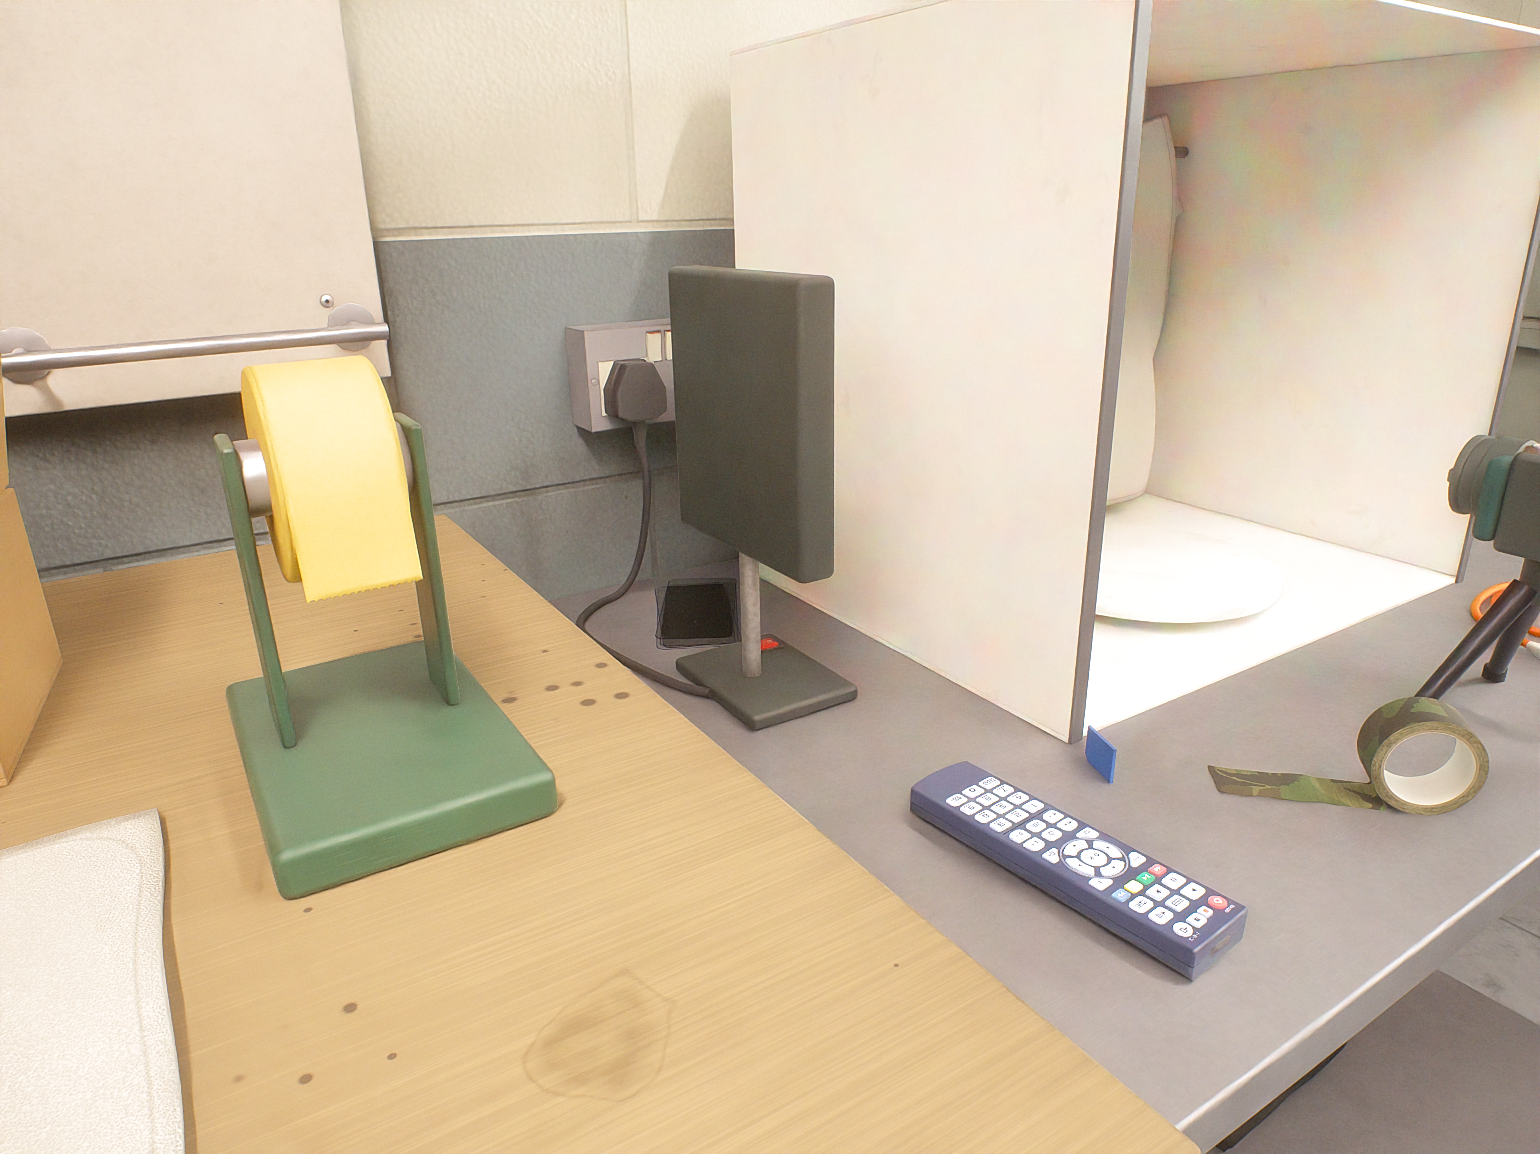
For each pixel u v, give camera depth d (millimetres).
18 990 316
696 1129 277
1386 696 724
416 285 802
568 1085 291
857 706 725
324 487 382
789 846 400
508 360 860
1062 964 475
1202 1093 403
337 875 375
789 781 632
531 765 419
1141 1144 269
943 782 588
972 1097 285
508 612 638
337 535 386
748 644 735
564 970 336
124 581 704
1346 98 934
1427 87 874
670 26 852
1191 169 1084
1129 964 474
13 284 635
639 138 866
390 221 778
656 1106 284
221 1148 271
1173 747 662
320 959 342
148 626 625
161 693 536
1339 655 791
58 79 618
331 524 384
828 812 599
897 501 772
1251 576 884
